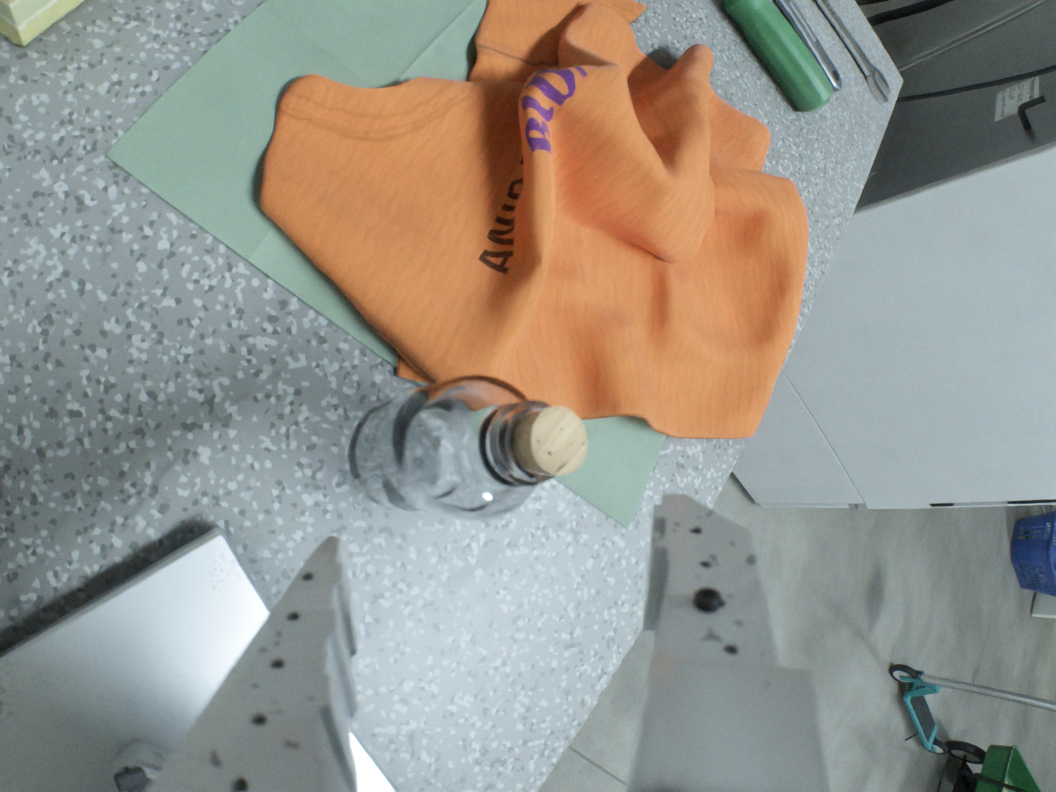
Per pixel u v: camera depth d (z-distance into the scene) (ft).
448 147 0.785
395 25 0.790
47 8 0.524
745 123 1.114
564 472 0.451
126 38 0.601
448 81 0.781
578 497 0.861
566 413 0.457
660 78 1.020
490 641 0.767
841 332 3.502
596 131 0.769
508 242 0.786
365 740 0.668
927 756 7.409
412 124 0.756
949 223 2.577
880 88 1.580
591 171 0.815
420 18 0.812
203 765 0.190
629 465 0.912
